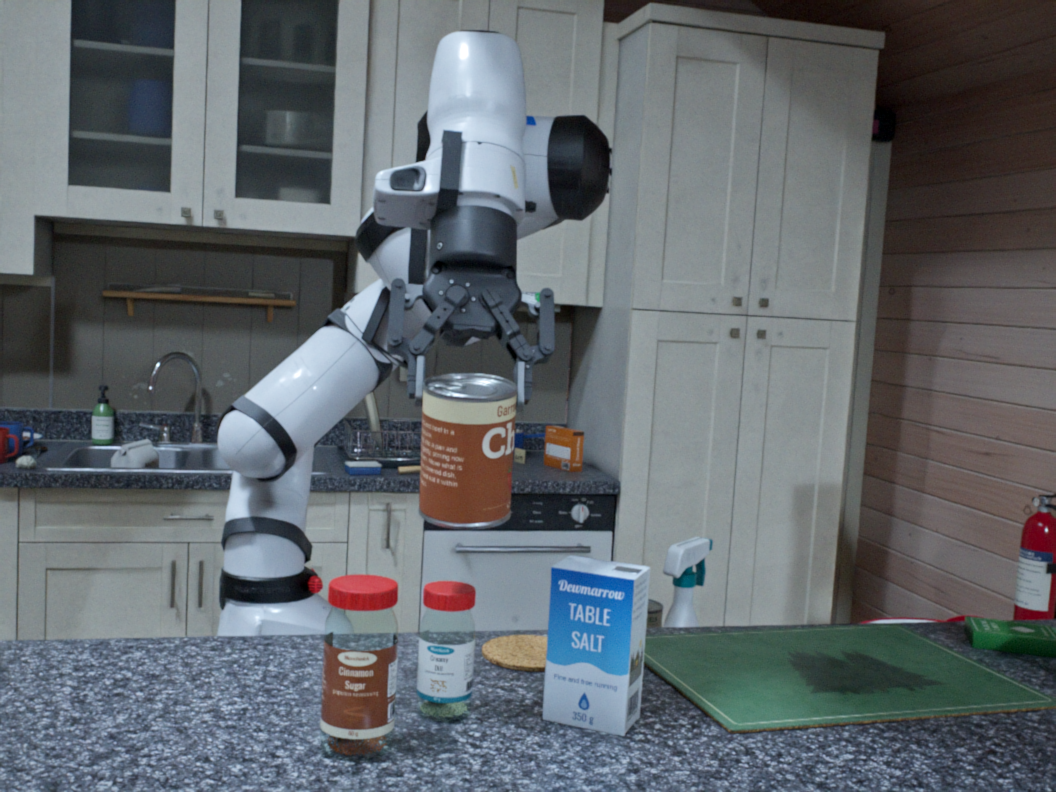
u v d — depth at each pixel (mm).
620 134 3599
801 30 3467
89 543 3145
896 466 4113
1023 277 3481
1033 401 3419
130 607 3197
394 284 934
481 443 883
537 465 3702
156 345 3697
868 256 4232
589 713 952
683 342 3499
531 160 1042
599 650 944
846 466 4303
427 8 3467
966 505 3716
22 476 3048
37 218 3297
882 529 4188
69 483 3080
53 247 3596
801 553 3679
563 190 1050
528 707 997
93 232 3605
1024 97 3502
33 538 3106
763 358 3565
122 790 794
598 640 944
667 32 3375
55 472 3085
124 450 3370
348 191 3430
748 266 3519
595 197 1066
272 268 3761
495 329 939
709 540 1614
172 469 3216
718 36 3416
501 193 941
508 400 890
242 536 1526
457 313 935
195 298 3634
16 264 3252
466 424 877
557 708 963
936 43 3625
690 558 1571
